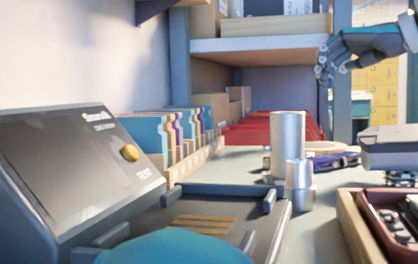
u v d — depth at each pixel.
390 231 0.263
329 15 0.853
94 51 0.600
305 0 0.889
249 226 0.292
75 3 0.551
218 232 0.280
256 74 1.661
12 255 0.241
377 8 5.405
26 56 0.453
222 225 0.294
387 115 5.166
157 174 0.385
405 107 5.458
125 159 0.358
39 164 0.267
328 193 0.445
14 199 0.237
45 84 0.486
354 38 0.448
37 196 0.246
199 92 1.092
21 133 0.274
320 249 0.295
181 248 0.168
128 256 0.173
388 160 0.453
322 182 0.495
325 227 0.340
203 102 0.941
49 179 0.265
